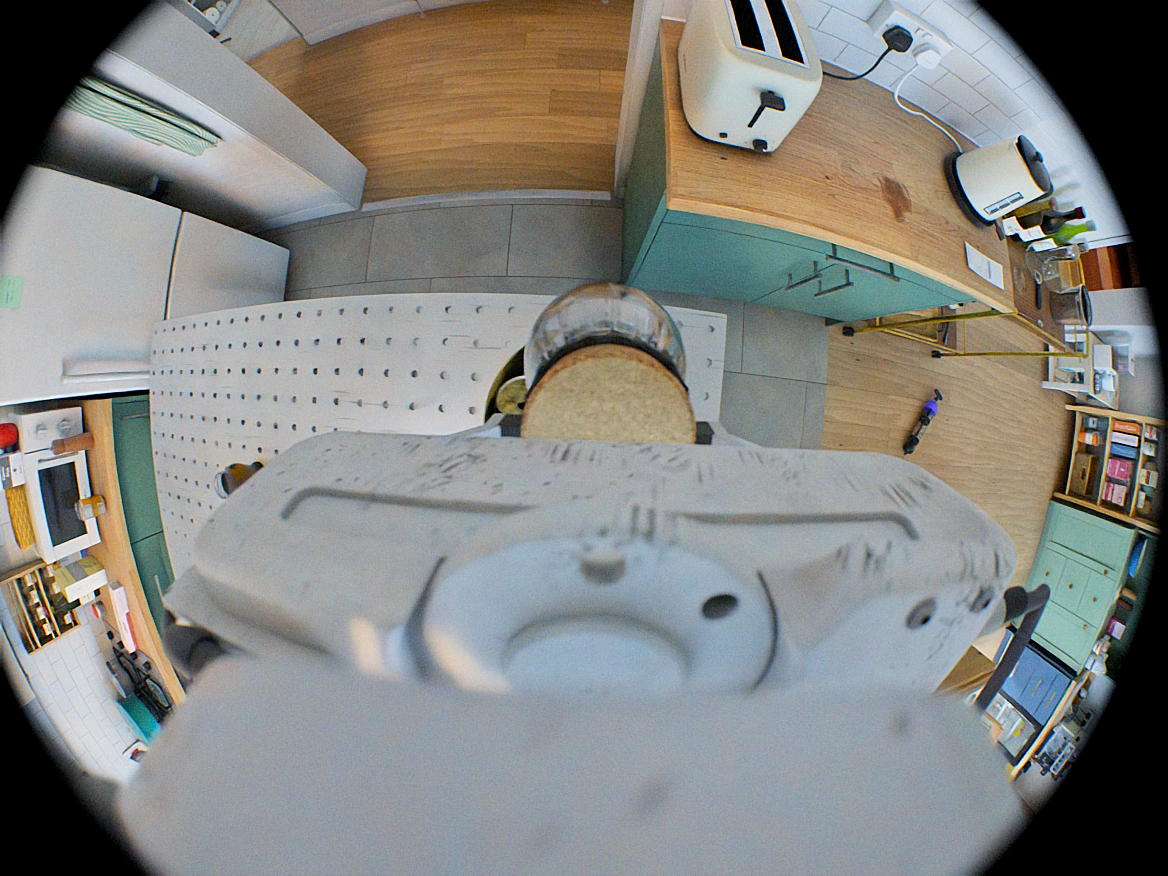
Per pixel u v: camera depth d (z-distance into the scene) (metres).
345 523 0.076
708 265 0.903
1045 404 1.277
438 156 1.333
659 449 0.105
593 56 1.220
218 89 0.475
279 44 1.195
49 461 0.477
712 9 0.276
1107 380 0.735
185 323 0.609
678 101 0.470
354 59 1.239
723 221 0.626
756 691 0.060
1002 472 1.374
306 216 1.352
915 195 0.456
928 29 0.191
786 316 1.364
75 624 0.602
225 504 0.075
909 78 0.349
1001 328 1.256
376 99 1.286
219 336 0.609
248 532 0.065
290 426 0.626
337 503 0.083
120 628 0.691
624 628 0.053
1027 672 1.127
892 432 1.399
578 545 0.050
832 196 0.478
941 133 0.415
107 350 0.585
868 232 0.482
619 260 1.373
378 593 0.055
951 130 0.407
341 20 1.092
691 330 0.570
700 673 0.059
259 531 0.066
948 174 0.424
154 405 0.644
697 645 0.056
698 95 0.394
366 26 1.193
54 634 0.478
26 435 0.381
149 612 0.752
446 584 0.056
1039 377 1.259
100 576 0.687
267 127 0.722
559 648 0.055
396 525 0.076
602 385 0.123
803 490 0.083
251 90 0.587
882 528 0.070
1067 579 1.033
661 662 0.055
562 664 0.057
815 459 0.097
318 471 0.092
